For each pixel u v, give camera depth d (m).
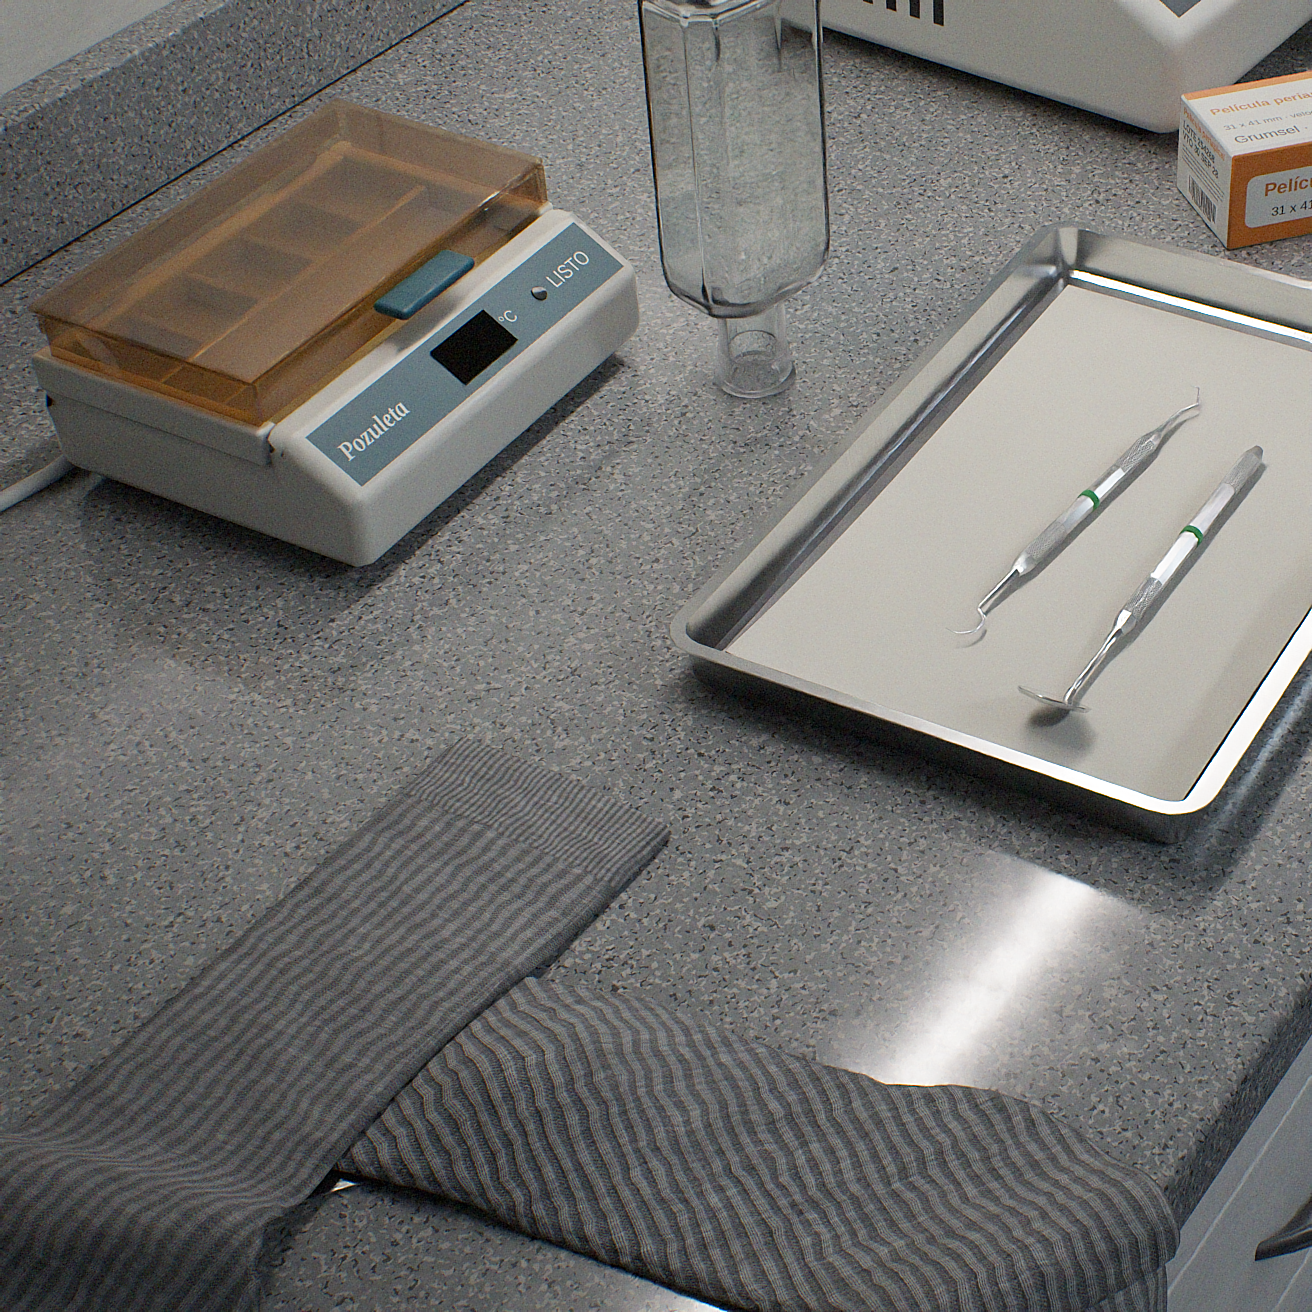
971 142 1.155
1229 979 0.788
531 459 0.978
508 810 0.833
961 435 0.988
